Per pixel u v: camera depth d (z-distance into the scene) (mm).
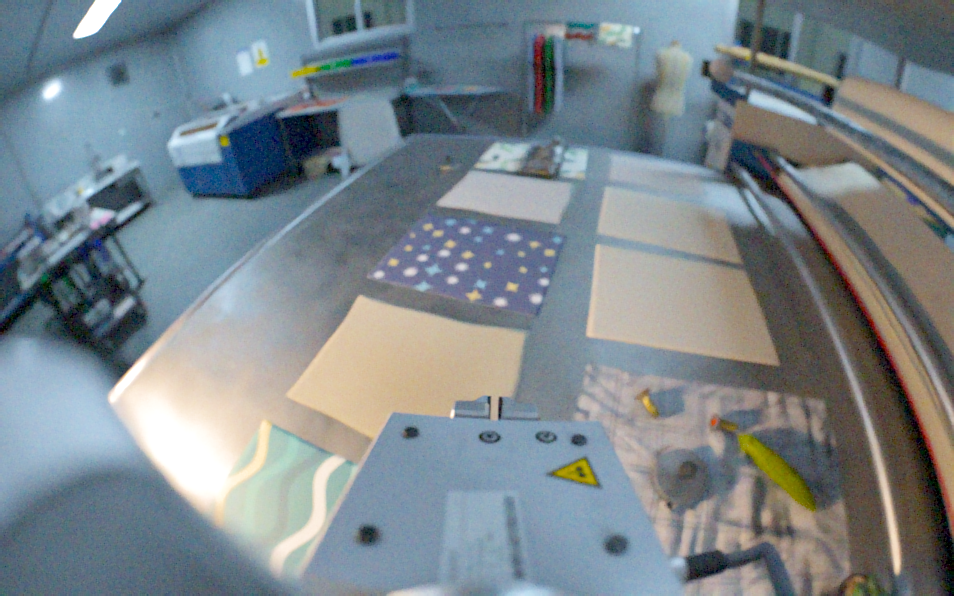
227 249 2787
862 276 622
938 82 1089
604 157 1370
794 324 625
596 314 694
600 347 630
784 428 447
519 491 93
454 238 923
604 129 3229
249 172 3451
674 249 858
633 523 76
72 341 1848
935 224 1301
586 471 101
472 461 108
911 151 472
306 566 57
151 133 4073
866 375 484
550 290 756
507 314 707
